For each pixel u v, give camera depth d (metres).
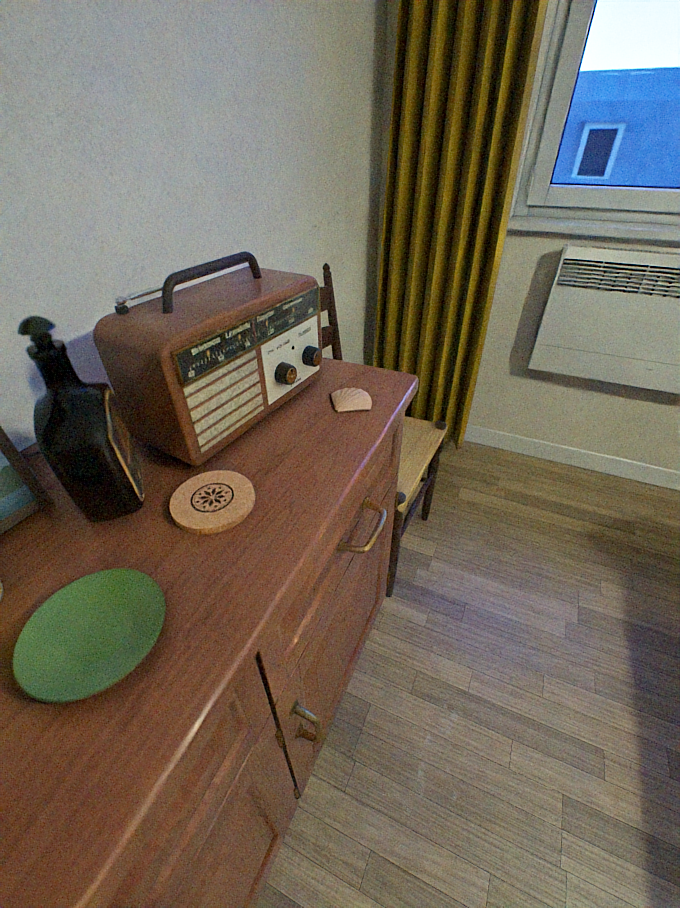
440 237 1.427
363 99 1.288
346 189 1.337
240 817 0.510
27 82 0.504
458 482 1.826
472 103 1.215
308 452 0.578
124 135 0.633
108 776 0.289
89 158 0.595
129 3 0.588
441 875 0.861
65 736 0.309
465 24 1.094
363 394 0.677
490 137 1.237
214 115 0.779
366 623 1.014
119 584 0.399
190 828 0.387
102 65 0.577
